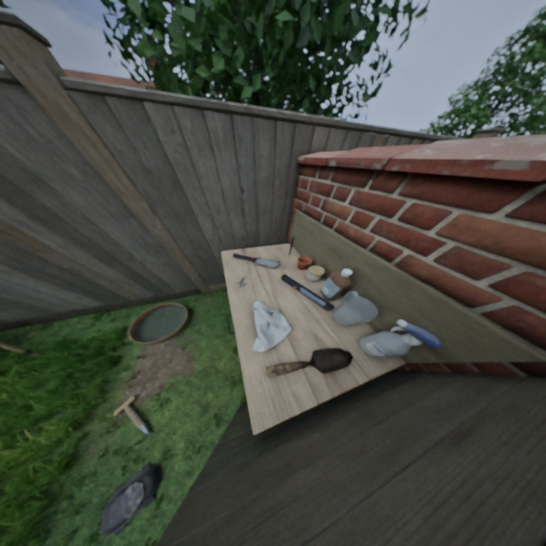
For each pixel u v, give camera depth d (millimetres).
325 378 428
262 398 386
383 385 455
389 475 183
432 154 321
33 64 382
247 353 474
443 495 147
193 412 851
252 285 728
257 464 290
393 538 129
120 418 819
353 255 554
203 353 1108
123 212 729
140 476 654
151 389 926
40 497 616
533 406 209
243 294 678
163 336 1185
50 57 403
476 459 168
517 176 226
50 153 511
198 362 1058
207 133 585
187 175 677
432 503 144
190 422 819
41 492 634
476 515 126
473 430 205
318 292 709
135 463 703
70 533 569
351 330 555
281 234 1183
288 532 161
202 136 587
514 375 295
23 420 751
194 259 1129
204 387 945
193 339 1189
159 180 661
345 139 739
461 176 289
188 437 775
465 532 119
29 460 648
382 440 242
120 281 1097
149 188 677
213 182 732
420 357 423
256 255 956
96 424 798
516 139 269
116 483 658
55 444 730
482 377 320
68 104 443
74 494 633
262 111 573
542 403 209
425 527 129
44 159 520
